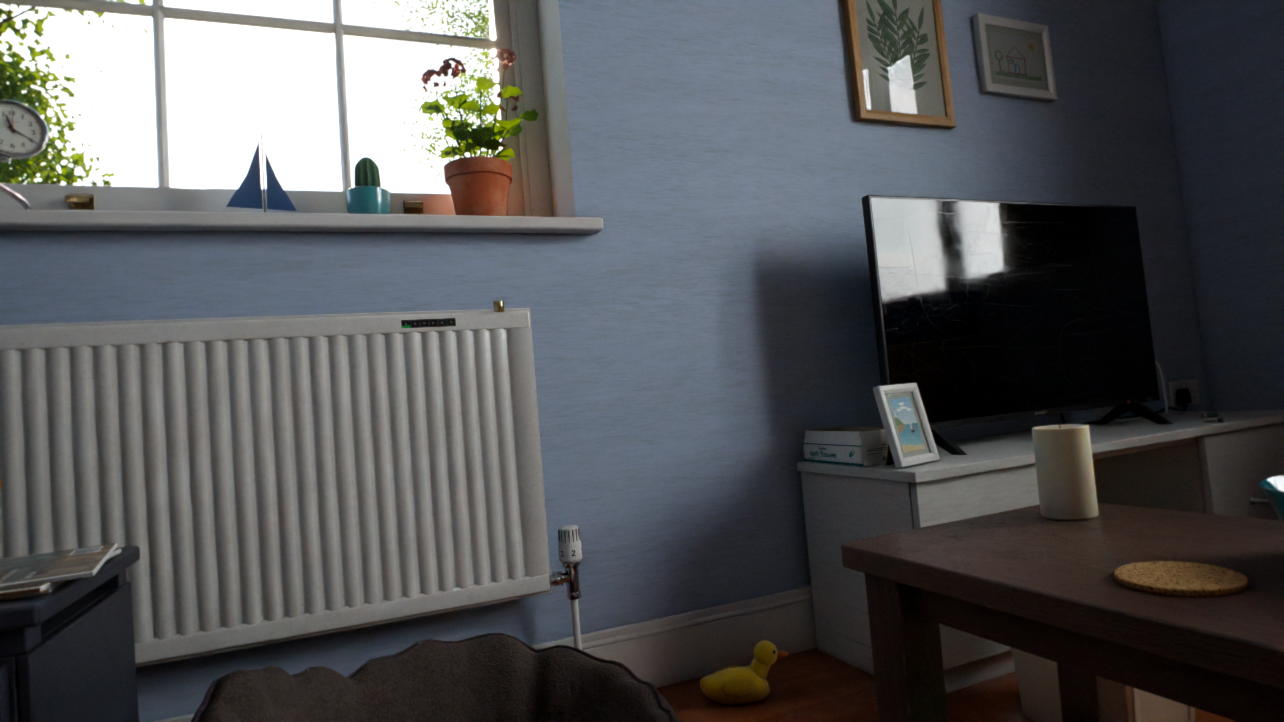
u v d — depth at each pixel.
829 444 1.652
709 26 1.798
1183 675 0.574
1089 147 2.304
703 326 1.720
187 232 1.329
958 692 1.427
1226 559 0.692
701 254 1.734
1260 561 0.675
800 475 1.786
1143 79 2.443
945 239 1.750
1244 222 2.304
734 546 1.701
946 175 2.056
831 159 1.905
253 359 1.286
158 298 1.303
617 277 1.647
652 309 1.673
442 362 1.414
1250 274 2.297
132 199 1.465
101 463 1.189
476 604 1.402
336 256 1.425
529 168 1.772
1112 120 2.360
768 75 1.852
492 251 1.543
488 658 1.202
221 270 1.346
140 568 1.194
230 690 0.843
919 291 1.705
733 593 1.690
